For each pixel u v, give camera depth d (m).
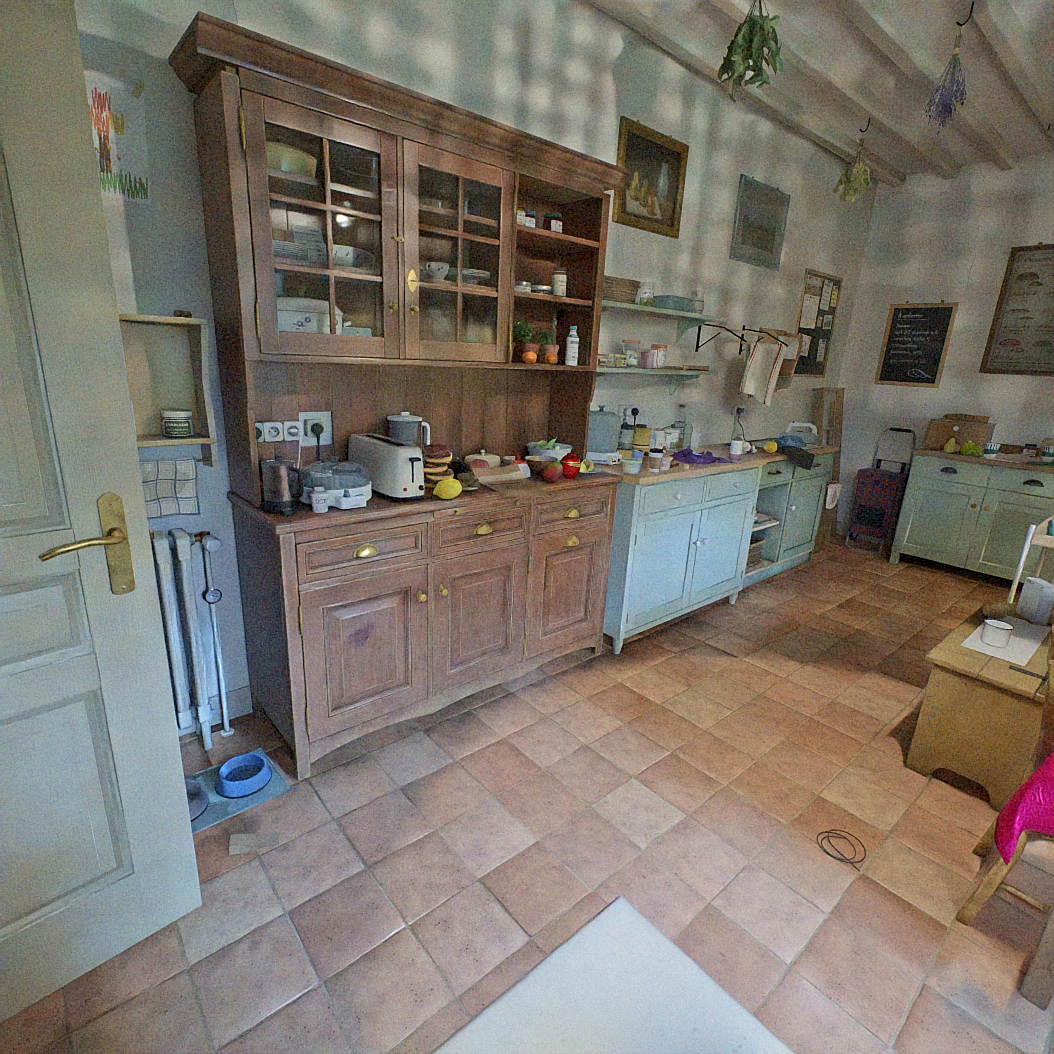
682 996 0.485
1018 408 4.193
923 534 4.301
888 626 3.385
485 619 2.331
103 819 1.290
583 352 2.669
